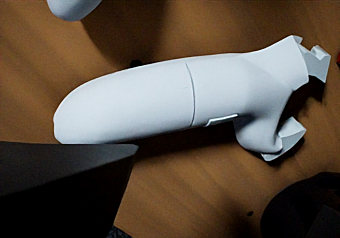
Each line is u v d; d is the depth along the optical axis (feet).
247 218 0.774
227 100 0.465
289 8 0.530
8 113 0.479
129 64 0.499
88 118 0.431
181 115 0.455
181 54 0.515
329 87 0.644
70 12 0.356
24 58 0.448
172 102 0.446
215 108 0.465
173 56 0.513
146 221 0.677
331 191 0.708
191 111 0.457
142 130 0.452
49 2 0.357
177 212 0.691
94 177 0.178
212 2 0.488
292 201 0.706
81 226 0.187
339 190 0.731
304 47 0.525
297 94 0.627
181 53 0.515
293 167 0.731
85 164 0.171
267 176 0.719
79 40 0.459
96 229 0.224
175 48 0.508
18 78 0.459
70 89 0.490
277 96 0.503
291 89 0.508
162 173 0.625
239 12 0.509
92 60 0.479
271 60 0.493
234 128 0.572
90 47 0.468
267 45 0.553
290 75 0.498
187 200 0.681
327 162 0.762
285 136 0.589
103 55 0.480
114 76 0.456
